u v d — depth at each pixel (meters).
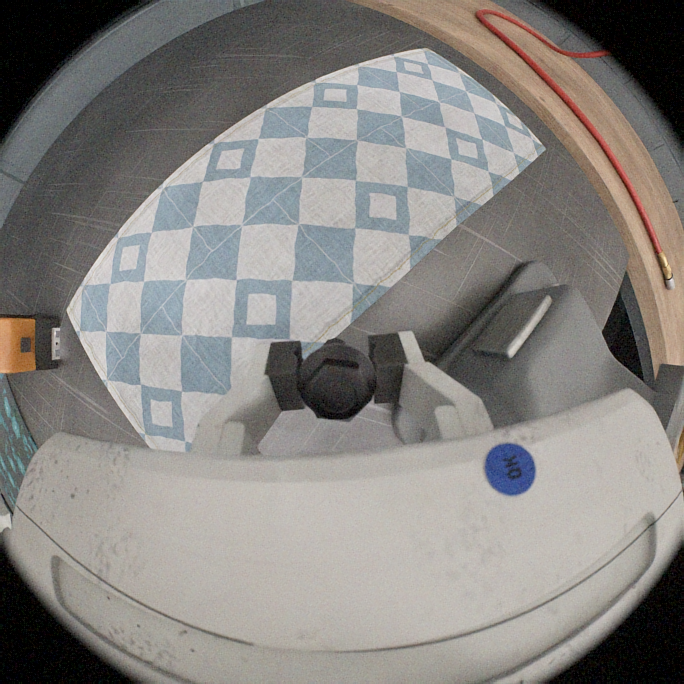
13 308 0.137
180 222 0.155
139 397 0.156
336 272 0.165
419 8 0.160
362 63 0.160
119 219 0.151
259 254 0.161
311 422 0.167
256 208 0.159
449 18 0.165
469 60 0.169
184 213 0.155
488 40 0.170
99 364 0.153
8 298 0.135
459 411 0.063
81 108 0.128
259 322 0.162
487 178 0.171
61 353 0.149
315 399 0.069
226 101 0.153
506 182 0.173
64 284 0.147
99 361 0.152
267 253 0.161
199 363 0.159
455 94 0.167
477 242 0.172
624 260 0.191
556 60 0.185
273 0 0.143
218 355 0.160
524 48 0.177
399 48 0.162
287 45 0.153
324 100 0.159
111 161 0.146
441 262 0.171
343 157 0.162
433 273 0.170
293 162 0.160
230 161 0.156
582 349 0.104
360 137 0.163
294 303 0.163
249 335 0.162
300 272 0.163
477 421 0.060
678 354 0.221
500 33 0.159
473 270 0.173
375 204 0.165
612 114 0.200
